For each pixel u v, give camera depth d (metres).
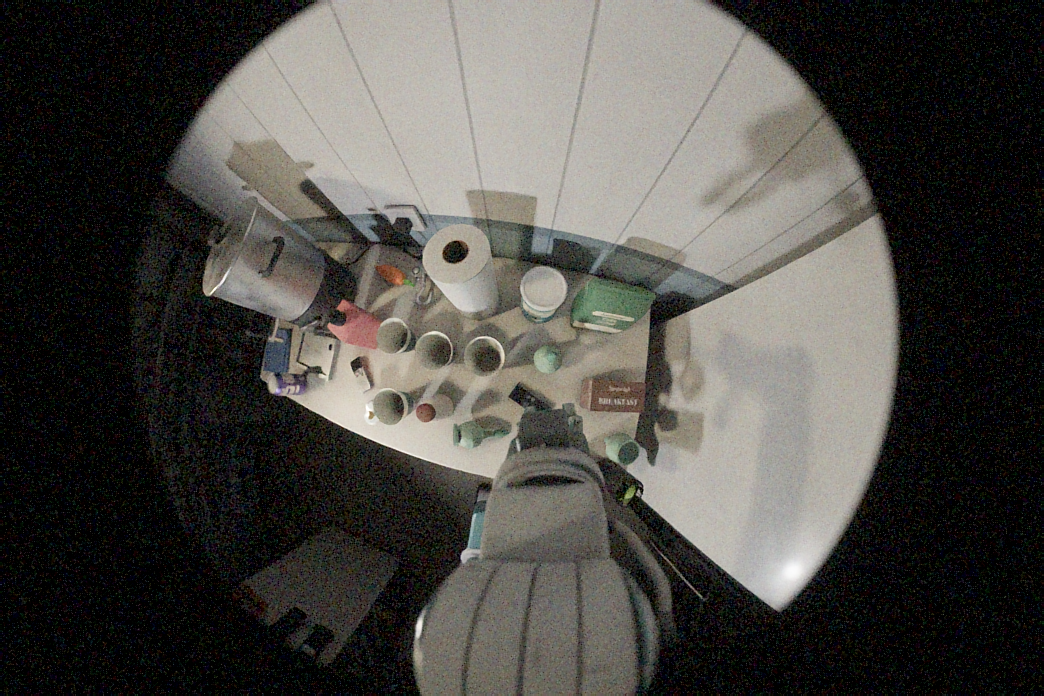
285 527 1.103
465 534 1.199
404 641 0.573
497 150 0.270
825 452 0.097
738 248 0.298
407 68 0.140
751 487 0.202
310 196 0.378
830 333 0.127
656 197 0.281
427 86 0.169
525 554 0.069
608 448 0.404
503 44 0.117
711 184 0.212
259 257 0.249
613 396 0.441
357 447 1.318
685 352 0.507
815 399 0.139
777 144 0.100
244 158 0.198
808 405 0.149
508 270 0.581
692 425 0.414
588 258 0.513
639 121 0.175
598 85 0.147
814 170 0.085
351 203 0.417
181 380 0.570
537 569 0.056
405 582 1.075
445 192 0.376
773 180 0.145
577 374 0.528
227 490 0.811
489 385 0.526
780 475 0.158
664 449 0.489
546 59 0.130
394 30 0.087
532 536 0.075
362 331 0.462
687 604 0.795
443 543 1.179
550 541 0.072
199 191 0.216
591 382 0.452
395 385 0.527
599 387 0.446
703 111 0.125
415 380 0.529
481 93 0.181
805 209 0.140
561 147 0.247
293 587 0.419
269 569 0.416
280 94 0.112
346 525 1.174
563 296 0.431
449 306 0.564
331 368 0.525
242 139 0.151
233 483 0.850
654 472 0.494
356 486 1.255
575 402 0.515
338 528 1.138
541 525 0.079
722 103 0.103
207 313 0.782
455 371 0.533
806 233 0.170
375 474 1.281
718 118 0.122
